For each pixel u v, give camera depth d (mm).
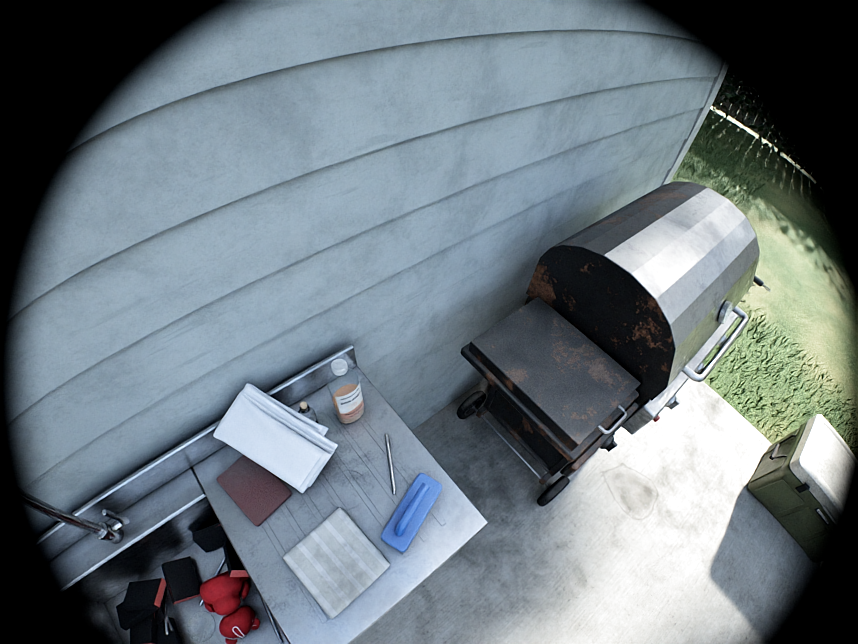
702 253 941
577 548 1608
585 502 1720
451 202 838
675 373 930
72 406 544
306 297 747
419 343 1224
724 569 1579
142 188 416
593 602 1493
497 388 1008
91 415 580
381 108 557
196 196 469
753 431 1986
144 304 524
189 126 406
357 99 522
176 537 823
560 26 634
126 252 460
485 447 1829
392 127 593
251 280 627
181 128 401
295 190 571
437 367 1459
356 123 549
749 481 1822
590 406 927
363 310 903
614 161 1201
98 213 397
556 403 924
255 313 690
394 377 1286
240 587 807
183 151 421
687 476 1819
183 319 596
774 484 1620
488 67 623
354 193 647
